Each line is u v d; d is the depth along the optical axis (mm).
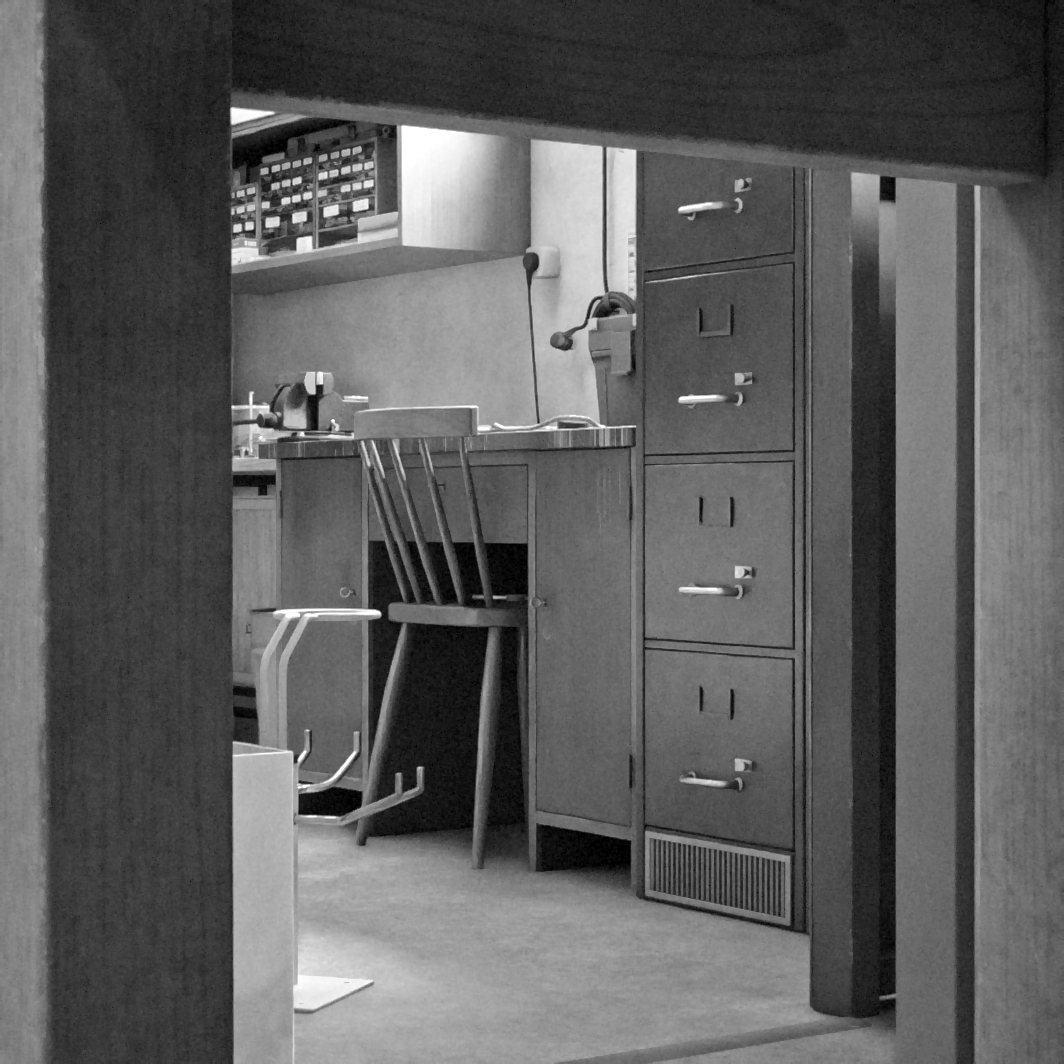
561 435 4092
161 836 626
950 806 964
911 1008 983
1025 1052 851
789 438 3619
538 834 4216
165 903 627
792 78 773
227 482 636
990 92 823
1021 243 850
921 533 977
